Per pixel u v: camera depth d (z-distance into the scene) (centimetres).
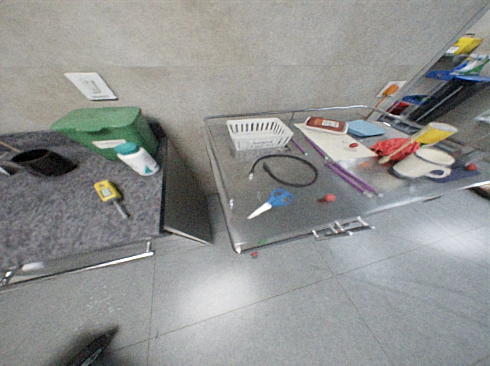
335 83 66.7
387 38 54.9
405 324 82.4
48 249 31.9
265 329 79.4
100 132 41.4
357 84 70.0
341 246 112.0
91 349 63.9
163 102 56.4
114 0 33.8
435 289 94.3
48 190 43.3
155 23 38.4
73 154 55.8
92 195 42.5
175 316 82.1
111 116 43.8
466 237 120.0
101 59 41.9
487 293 93.6
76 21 35.2
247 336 77.4
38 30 35.0
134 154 40.5
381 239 116.8
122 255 61.6
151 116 60.1
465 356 74.6
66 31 36.1
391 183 40.6
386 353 74.6
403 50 60.5
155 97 54.1
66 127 38.3
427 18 52.2
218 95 59.0
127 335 76.5
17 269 42.3
